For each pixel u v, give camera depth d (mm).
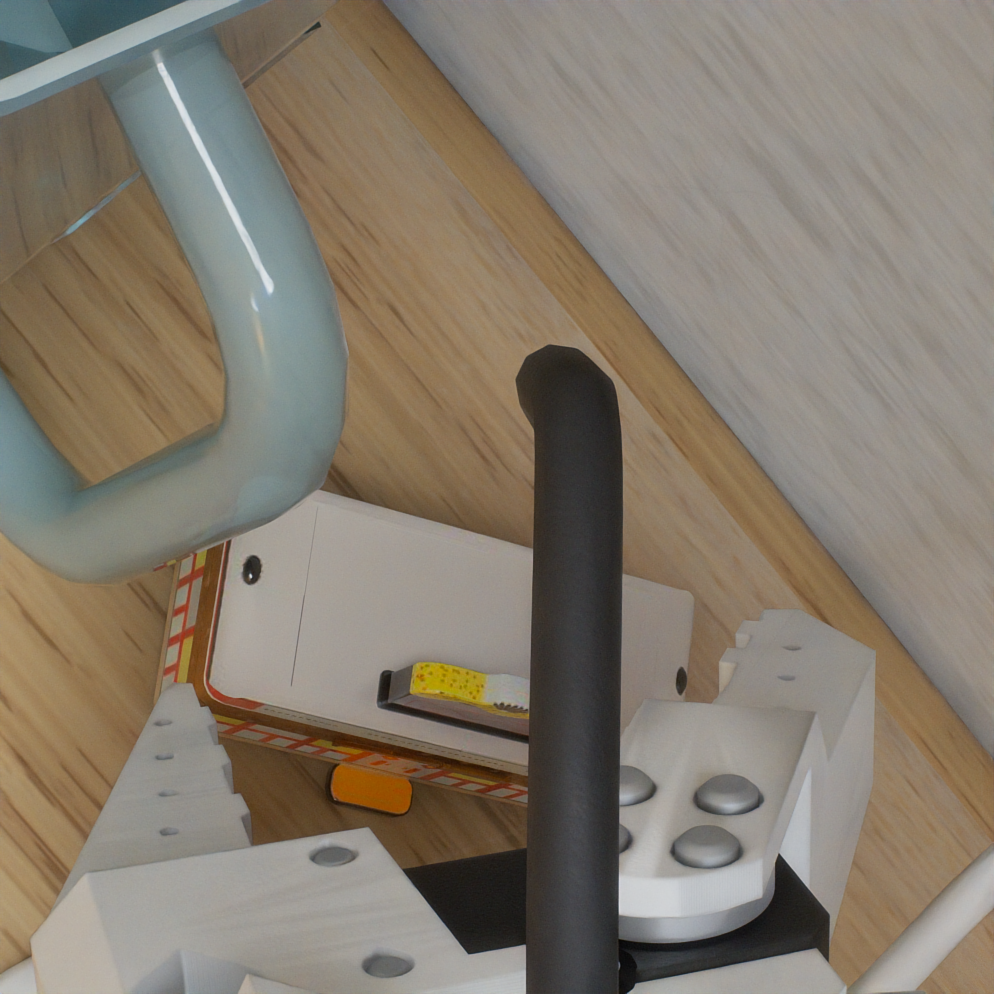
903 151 344
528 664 343
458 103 391
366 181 380
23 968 325
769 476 409
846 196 357
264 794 351
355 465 369
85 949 228
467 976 218
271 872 236
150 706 346
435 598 339
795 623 307
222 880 235
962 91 330
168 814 264
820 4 337
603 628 108
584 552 109
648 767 245
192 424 358
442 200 386
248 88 375
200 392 360
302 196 375
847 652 297
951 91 332
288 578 330
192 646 334
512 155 400
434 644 337
